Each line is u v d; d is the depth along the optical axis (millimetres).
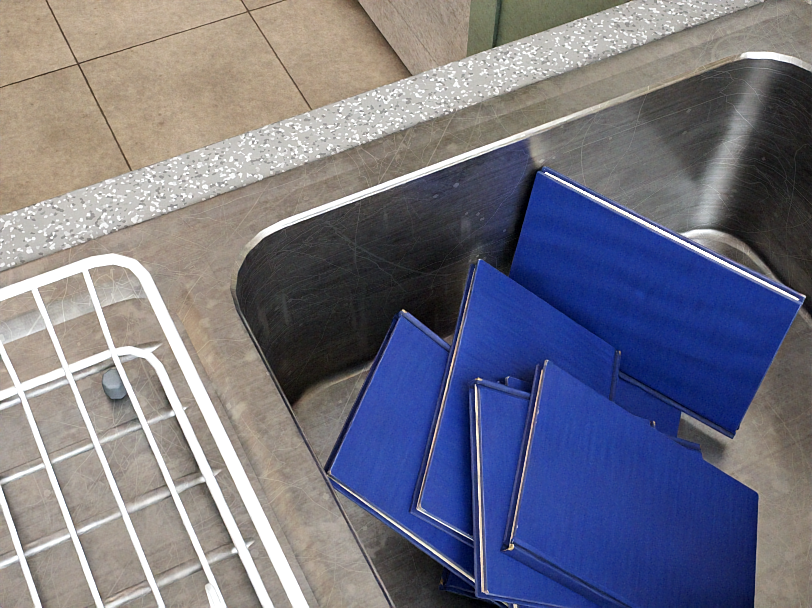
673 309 777
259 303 734
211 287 678
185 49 2126
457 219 785
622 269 783
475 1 1681
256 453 618
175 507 602
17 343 660
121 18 2172
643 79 788
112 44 2130
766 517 788
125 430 626
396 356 710
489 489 666
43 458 598
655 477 736
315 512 595
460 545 679
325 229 729
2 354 599
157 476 612
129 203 717
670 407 825
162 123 2015
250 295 717
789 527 784
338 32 2162
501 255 839
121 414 634
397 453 680
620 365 830
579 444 708
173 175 731
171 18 2175
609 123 789
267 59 2115
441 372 726
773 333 742
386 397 692
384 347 718
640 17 829
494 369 739
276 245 717
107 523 596
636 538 703
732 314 752
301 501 599
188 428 609
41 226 705
